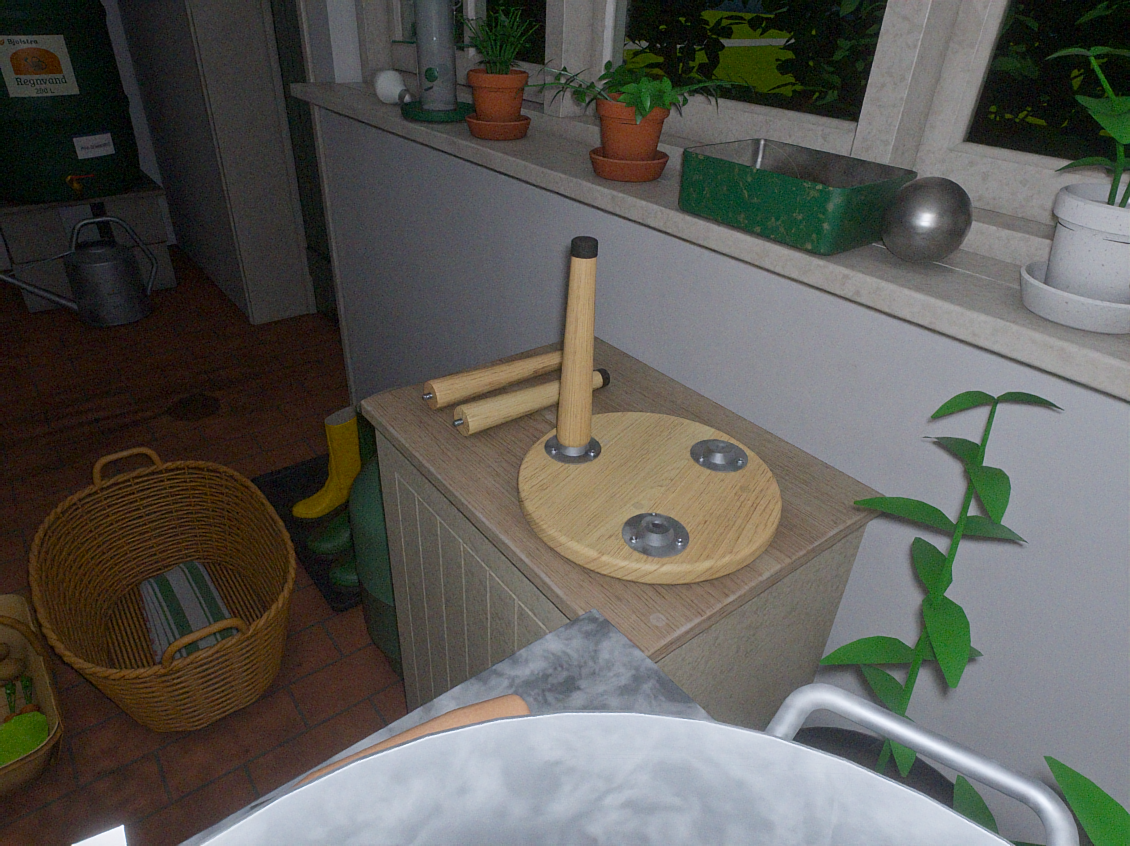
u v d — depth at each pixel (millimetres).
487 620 775
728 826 210
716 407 878
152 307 2809
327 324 2756
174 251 3393
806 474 763
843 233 641
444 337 1483
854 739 639
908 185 616
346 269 1806
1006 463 652
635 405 875
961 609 520
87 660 1249
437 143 1100
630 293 987
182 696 1174
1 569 1596
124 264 2623
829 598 797
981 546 695
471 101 1256
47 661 1267
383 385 1844
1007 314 547
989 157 691
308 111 2309
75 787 1182
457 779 202
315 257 2621
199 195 2817
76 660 1104
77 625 1325
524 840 213
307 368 2447
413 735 309
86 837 1115
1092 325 518
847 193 617
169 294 2951
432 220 1373
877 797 193
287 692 1351
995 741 747
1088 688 654
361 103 1305
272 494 1850
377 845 197
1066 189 527
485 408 797
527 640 707
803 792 201
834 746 645
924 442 709
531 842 213
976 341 554
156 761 1225
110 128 2635
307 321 2773
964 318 556
